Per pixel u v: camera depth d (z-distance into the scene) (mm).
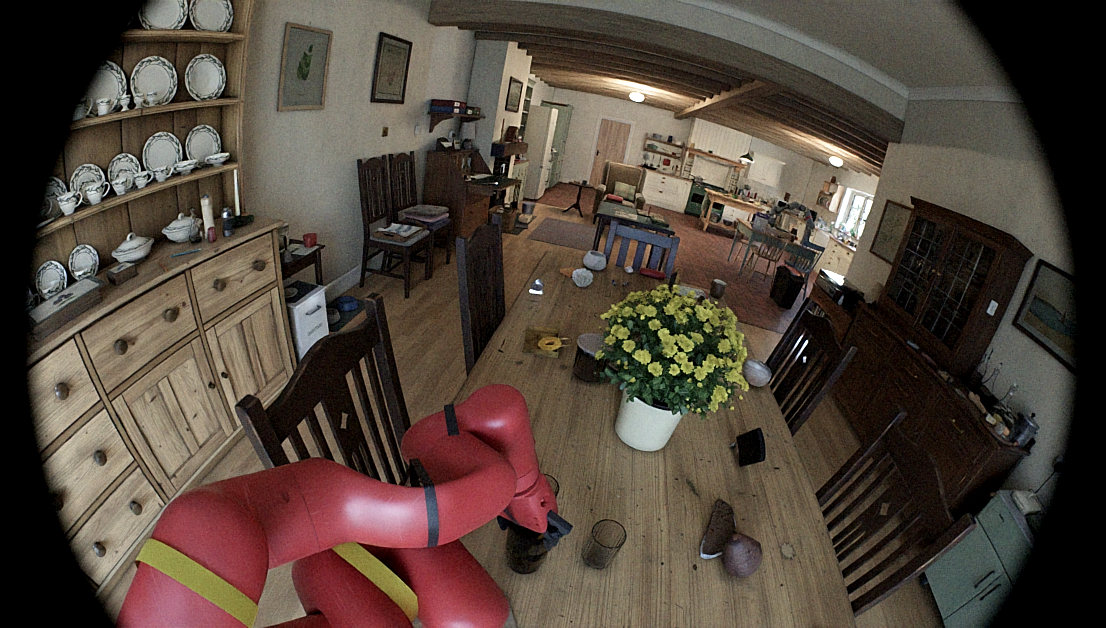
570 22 2665
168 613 112
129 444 840
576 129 9547
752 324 3919
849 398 2494
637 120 9167
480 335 1477
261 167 1731
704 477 940
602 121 9336
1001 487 1137
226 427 1415
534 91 7285
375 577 307
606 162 6351
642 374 863
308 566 285
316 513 258
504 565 660
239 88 1195
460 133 4272
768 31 2383
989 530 909
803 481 953
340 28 1840
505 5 2643
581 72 5542
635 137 9398
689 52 2632
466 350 1372
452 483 319
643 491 878
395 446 905
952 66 1357
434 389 2211
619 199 6140
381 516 284
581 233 5710
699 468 967
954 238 1653
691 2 2399
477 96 4268
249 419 437
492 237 1472
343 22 1835
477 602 321
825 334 1201
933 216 1865
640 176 6362
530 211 5966
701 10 2426
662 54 3246
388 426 868
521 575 647
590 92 8243
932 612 1065
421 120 3436
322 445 621
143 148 910
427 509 298
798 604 609
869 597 560
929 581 1151
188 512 154
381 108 2716
